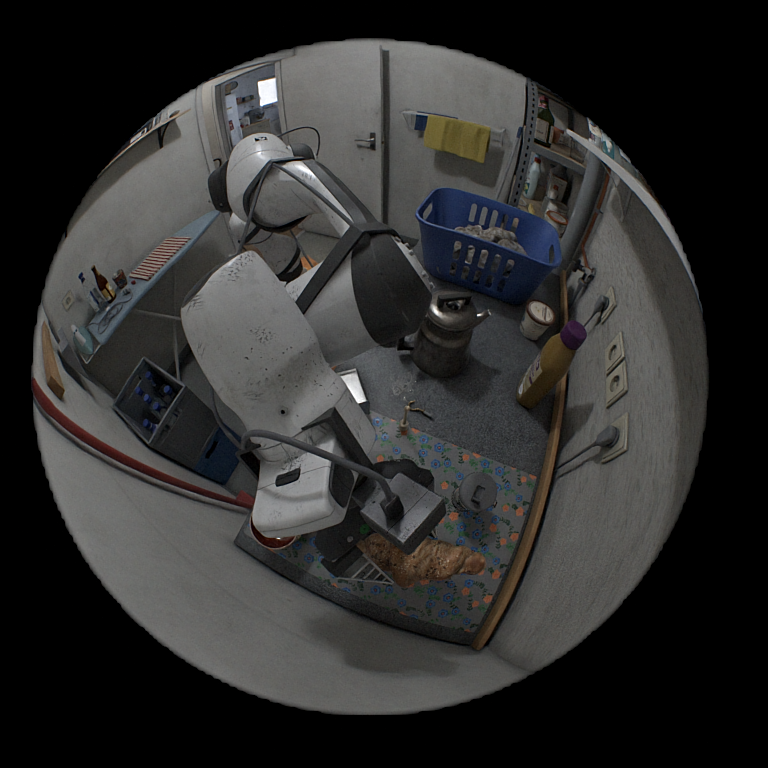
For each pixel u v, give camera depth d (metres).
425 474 0.286
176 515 0.460
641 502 0.257
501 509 0.566
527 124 0.633
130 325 1.330
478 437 0.657
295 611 0.348
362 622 0.423
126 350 1.356
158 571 0.211
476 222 0.939
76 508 0.153
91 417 0.527
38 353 0.293
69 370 0.642
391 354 0.778
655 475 0.248
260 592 0.356
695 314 0.183
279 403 0.184
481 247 0.730
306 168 0.270
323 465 0.173
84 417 0.464
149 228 1.172
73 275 0.772
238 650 0.156
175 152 1.005
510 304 0.875
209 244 1.684
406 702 0.130
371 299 0.220
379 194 1.970
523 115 1.060
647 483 0.262
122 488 0.352
